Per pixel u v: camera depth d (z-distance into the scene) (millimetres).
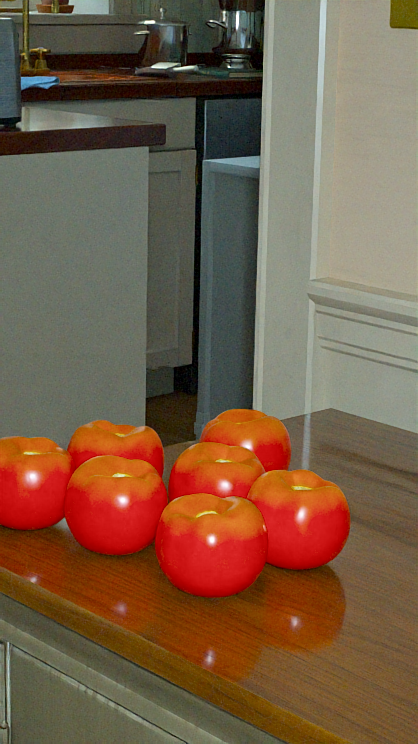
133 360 2932
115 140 2791
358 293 1414
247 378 3686
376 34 1388
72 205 2760
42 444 1135
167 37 4570
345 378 1483
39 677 1092
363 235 1437
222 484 1083
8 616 1104
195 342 4438
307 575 1046
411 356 1396
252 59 5131
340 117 1437
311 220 1455
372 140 1411
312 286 1455
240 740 927
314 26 1415
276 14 1463
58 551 1080
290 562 1040
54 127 2739
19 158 2662
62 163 2726
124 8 4730
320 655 921
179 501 1010
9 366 2736
